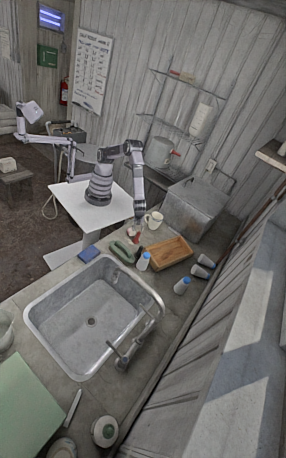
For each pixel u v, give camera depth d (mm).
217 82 1494
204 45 1437
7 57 2861
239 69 1377
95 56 1991
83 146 2129
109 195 1476
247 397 333
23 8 2312
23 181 2710
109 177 1322
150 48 1665
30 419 424
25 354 671
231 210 1878
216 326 559
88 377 679
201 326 710
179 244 1324
